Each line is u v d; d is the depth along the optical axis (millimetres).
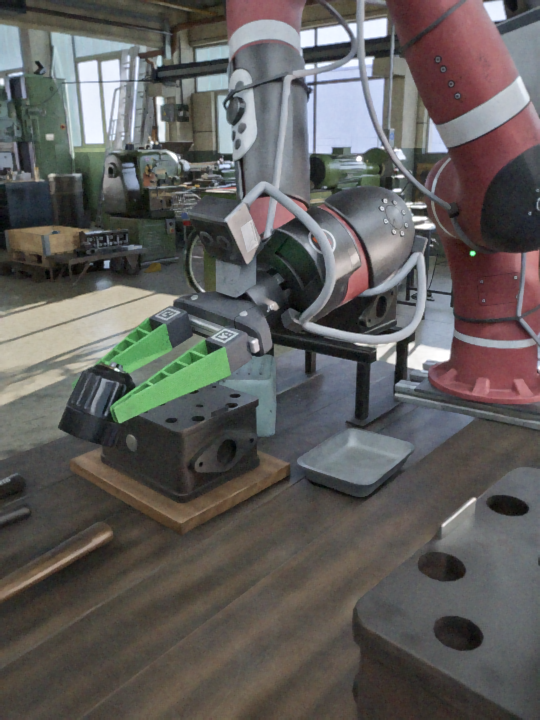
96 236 6839
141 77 10613
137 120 10763
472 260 987
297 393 1304
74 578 739
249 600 611
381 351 4244
